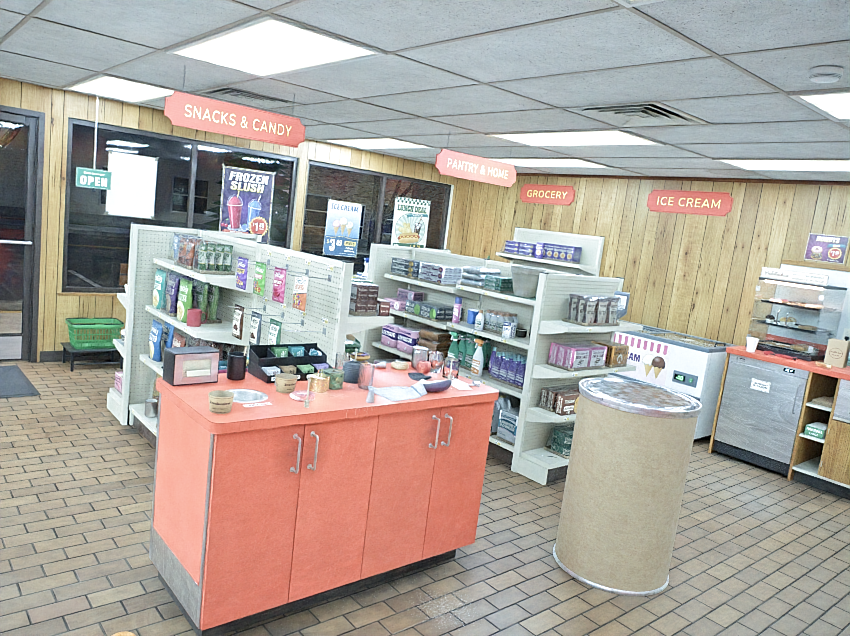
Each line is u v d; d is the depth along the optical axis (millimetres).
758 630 2879
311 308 3379
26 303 5591
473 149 6155
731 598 3124
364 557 2705
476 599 2856
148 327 4449
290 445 2367
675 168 5740
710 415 5664
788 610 3077
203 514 2253
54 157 5479
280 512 2394
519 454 4407
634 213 6734
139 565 2807
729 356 5283
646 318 6633
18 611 2418
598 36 2348
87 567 2747
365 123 5277
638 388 3304
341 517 2585
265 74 3728
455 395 2865
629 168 6178
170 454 2500
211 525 2223
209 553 2238
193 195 6325
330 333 3240
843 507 4517
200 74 4021
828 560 3661
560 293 4385
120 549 2913
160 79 4372
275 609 2560
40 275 5576
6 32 3483
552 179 7542
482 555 3249
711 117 3482
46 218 5525
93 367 5735
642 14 2062
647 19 2102
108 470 3703
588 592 3024
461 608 2775
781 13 1933
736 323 5944
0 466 3590
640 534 3000
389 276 5711
